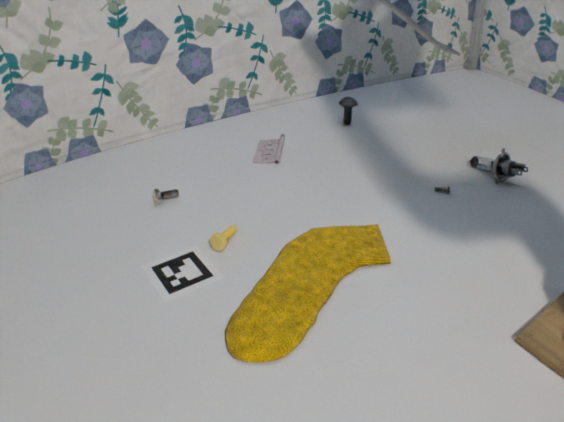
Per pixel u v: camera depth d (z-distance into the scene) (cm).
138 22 62.3
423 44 97.6
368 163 64.5
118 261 46.6
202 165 64.1
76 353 36.2
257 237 50.1
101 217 53.4
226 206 55.2
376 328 39.1
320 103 84.6
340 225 51.9
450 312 40.4
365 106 83.6
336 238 48.6
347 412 32.1
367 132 73.5
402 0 88.1
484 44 105.3
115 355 36.3
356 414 31.9
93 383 33.7
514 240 49.3
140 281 44.0
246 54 75.1
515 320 39.1
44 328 38.3
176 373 35.0
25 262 46.1
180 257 47.2
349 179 60.6
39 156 63.1
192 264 46.3
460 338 37.7
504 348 36.5
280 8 74.2
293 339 37.1
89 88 62.9
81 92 62.5
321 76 86.3
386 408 32.3
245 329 38.1
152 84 68.4
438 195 57.4
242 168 63.2
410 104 85.1
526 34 94.3
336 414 32.0
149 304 41.4
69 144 65.1
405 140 71.2
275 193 57.7
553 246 48.2
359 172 62.3
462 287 43.1
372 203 55.7
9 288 42.5
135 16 61.5
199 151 67.9
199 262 46.5
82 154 67.1
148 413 31.8
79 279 44.1
